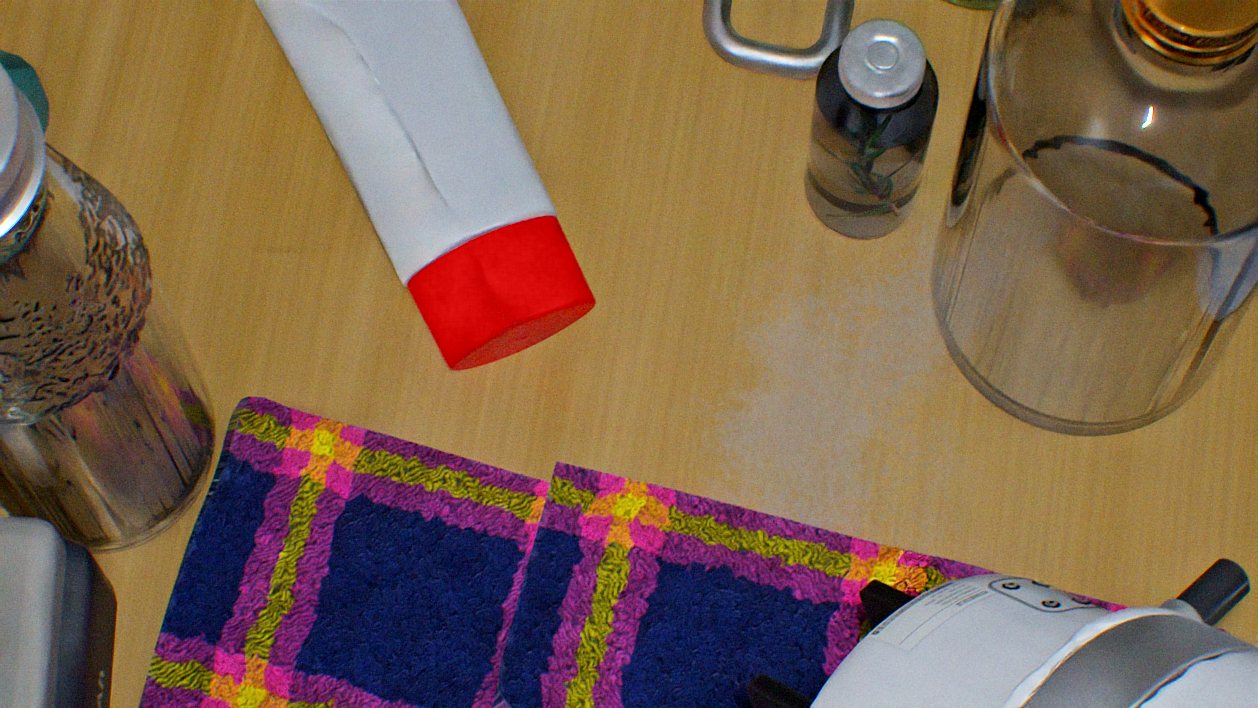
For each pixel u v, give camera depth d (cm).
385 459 71.1
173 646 69.4
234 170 74.3
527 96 74.9
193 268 73.4
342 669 69.4
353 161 72.7
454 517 70.6
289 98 75.0
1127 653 49.6
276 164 74.3
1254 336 72.5
